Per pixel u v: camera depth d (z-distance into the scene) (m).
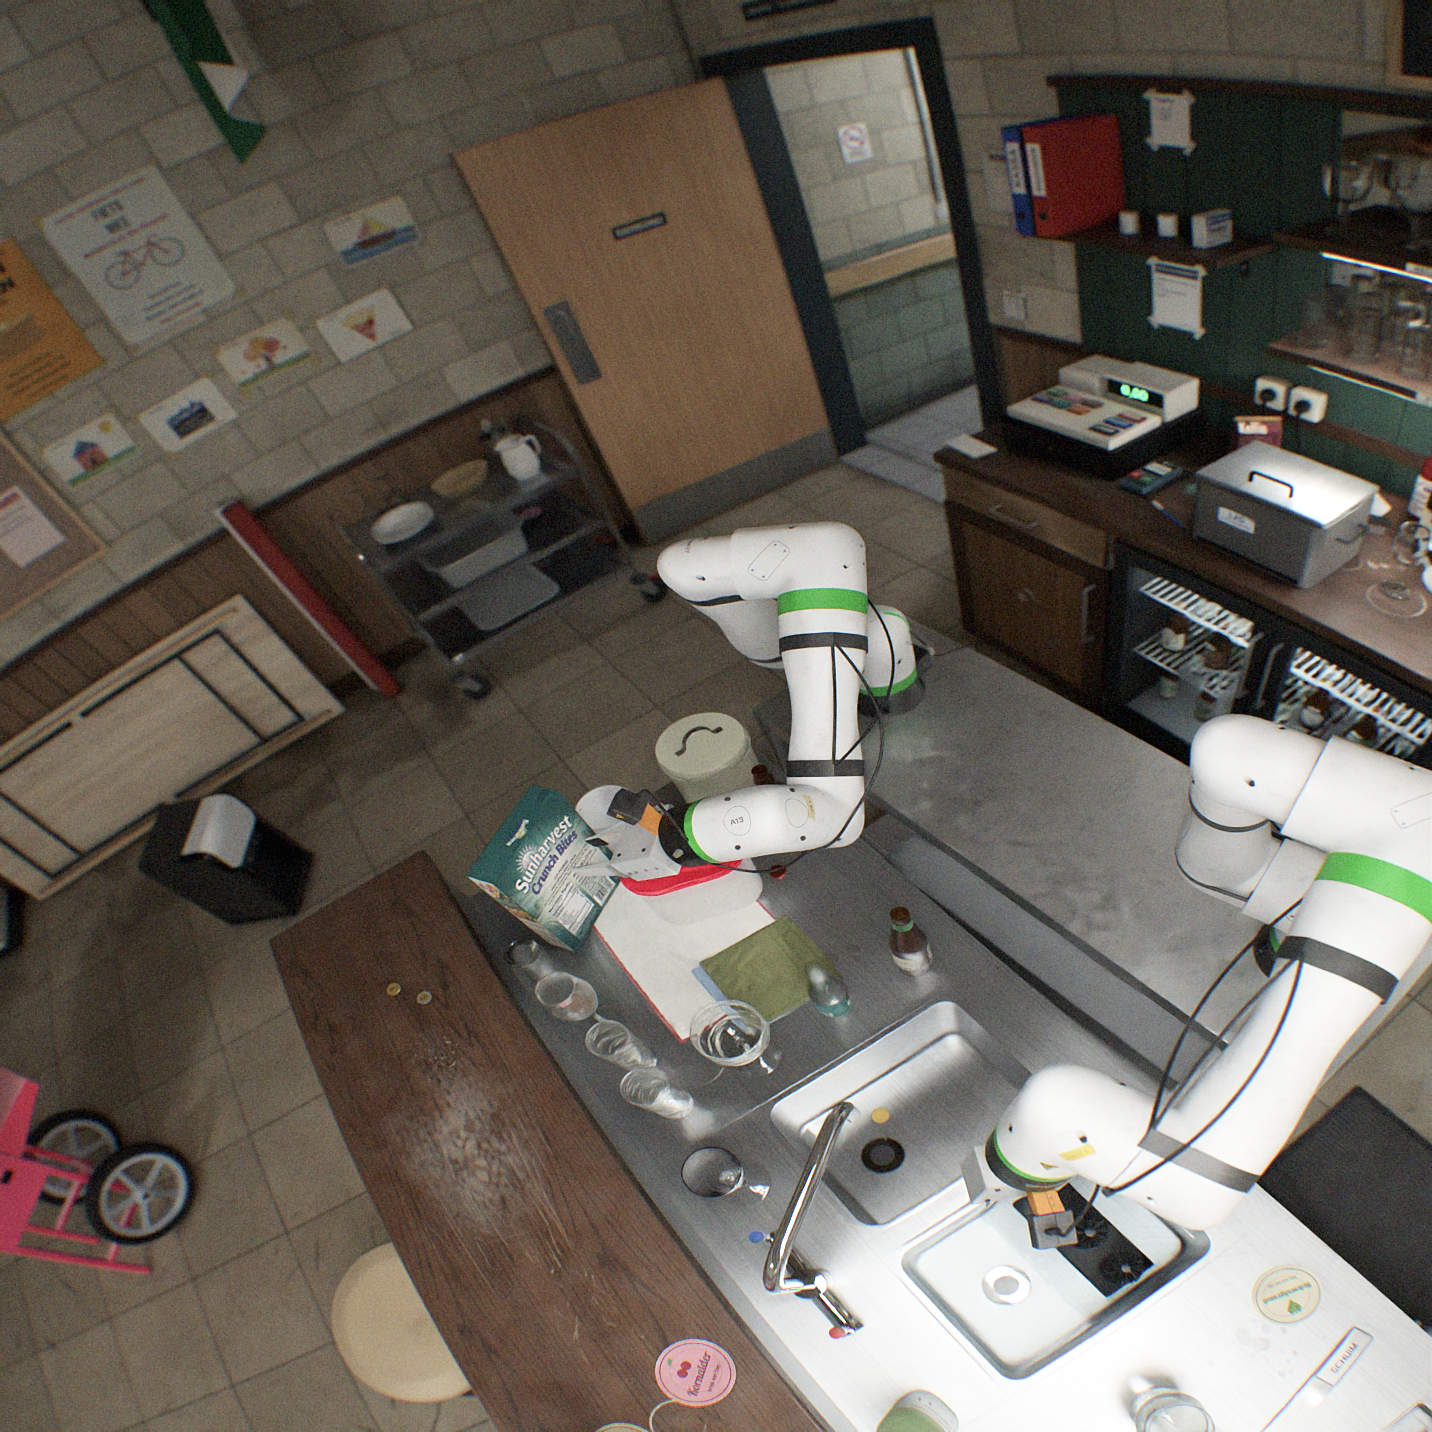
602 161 2.533
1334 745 0.725
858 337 3.803
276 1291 1.933
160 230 2.088
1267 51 1.180
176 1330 1.874
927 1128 1.321
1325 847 0.736
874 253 3.505
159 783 3.343
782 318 3.341
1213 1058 1.739
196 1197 2.179
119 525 2.690
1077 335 2.307
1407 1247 1.428
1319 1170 1.613
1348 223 1.350
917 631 1.862
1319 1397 0.745
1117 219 1.804
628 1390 0.826
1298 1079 0.637
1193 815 0.944
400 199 2.427
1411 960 0.646
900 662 1.605
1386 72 1.028
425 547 2.855
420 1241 1.006
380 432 3.020
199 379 2.514
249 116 1.709
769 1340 0.936
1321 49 1.093
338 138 2.167
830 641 1.162
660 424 3.466
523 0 2.065
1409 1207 1.486
